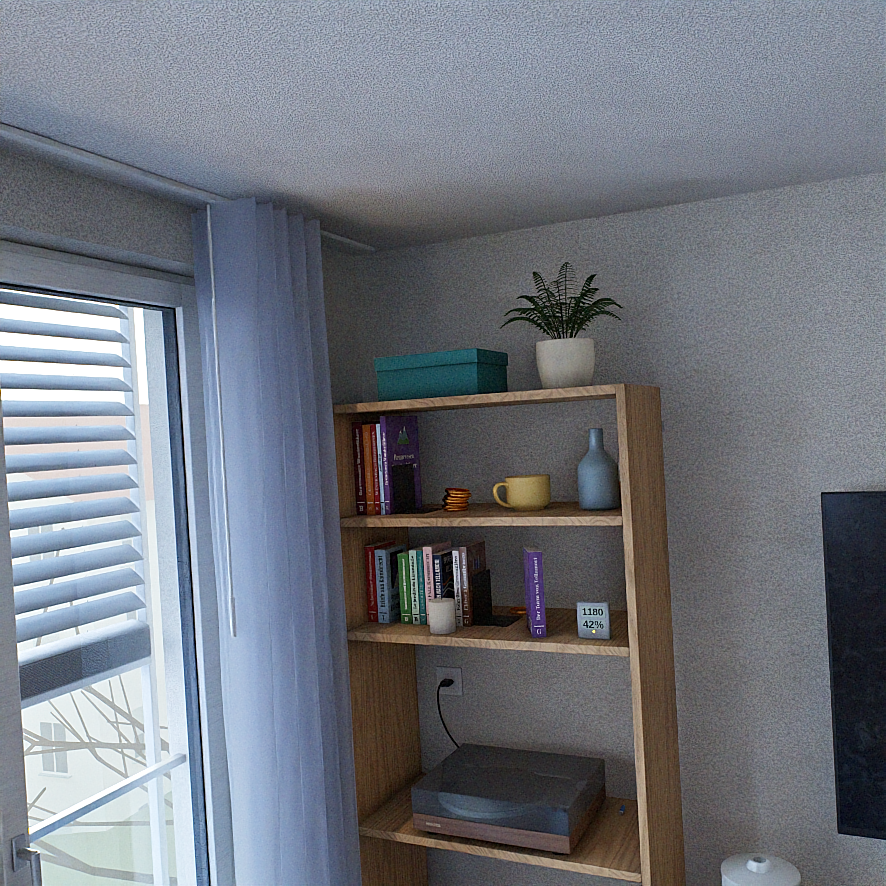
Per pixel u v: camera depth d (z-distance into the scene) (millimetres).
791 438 2211
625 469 1972
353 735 2324
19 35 1179
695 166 1972
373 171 1874
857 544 2086
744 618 2276
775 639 2245
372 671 2428
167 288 2095
